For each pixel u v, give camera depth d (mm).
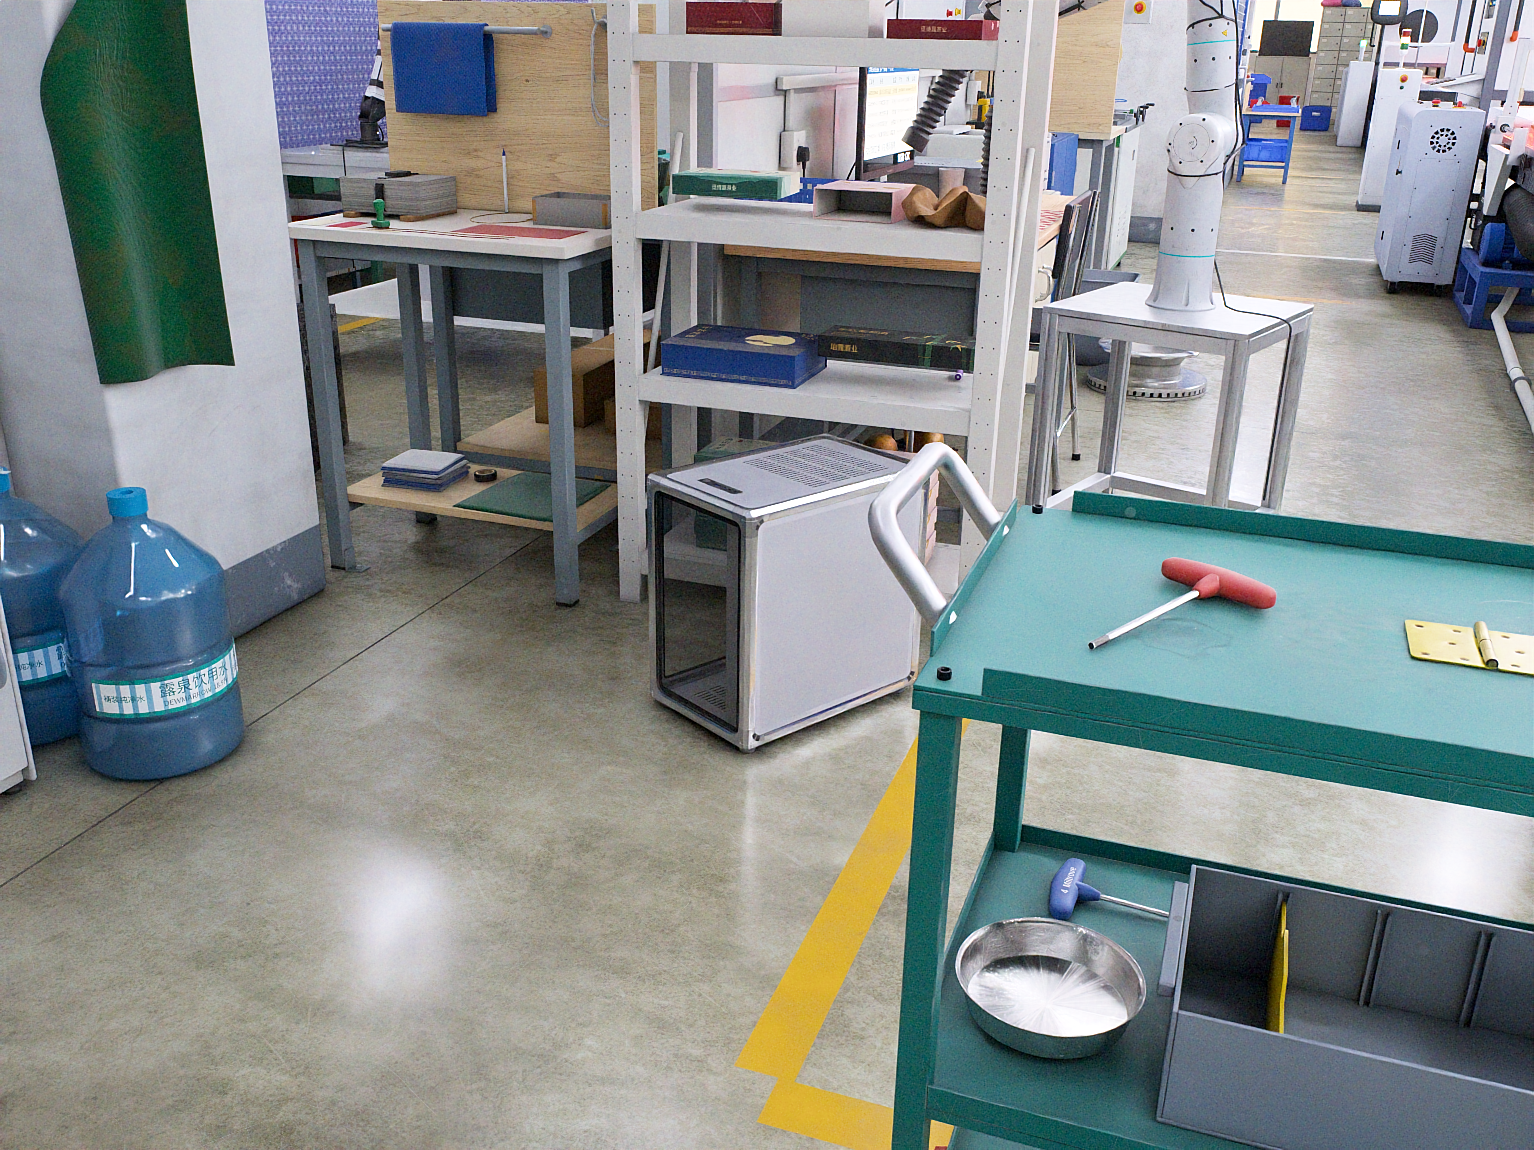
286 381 2934
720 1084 1705
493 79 3139
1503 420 4801
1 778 2261
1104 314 3096
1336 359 5677
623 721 2594
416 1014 1815
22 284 2460
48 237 2403
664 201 3532
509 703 2654
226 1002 1830
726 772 2422
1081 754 2507
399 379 5062
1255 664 940
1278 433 3347
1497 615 1029
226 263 2715
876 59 2550
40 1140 1599
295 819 2254
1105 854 1336
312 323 3074
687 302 3161
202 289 2539
